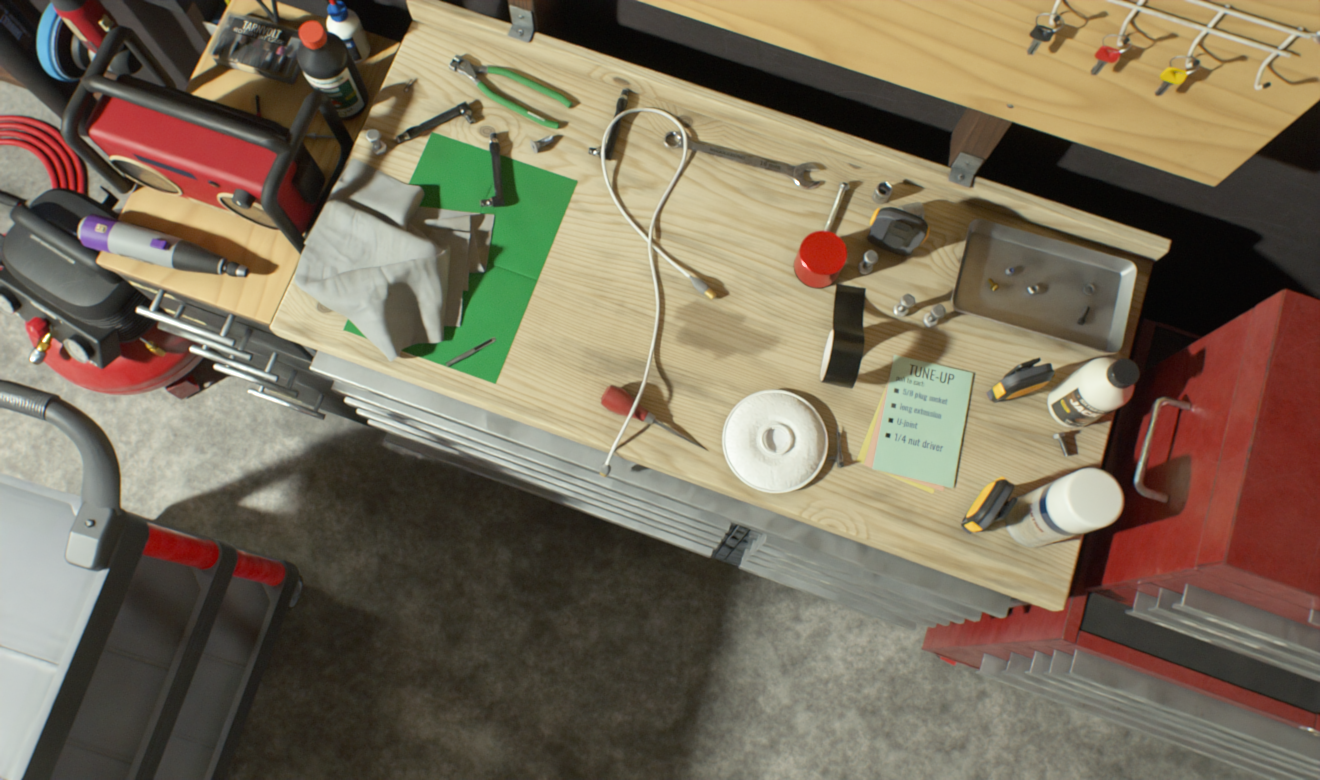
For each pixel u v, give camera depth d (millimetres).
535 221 1501
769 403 1423
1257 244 1574
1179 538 1241
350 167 1516
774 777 2223
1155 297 1825
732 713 2253
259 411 2398
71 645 1416
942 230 1506
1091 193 1599
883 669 2279
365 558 2322
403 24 1842
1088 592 1476
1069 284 1479
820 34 1286
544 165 1523
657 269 1487
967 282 1477
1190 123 1205
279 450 2377
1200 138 1223
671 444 1426
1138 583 1330
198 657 1818
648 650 2282
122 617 1792
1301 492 1141
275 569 2081
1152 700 1483
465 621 2292
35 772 1405
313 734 2232
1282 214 1485
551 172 1520
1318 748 1470
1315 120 1289
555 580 2316
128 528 1464
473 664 2270
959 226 1508
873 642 2292
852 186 1521
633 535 2342
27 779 1390
